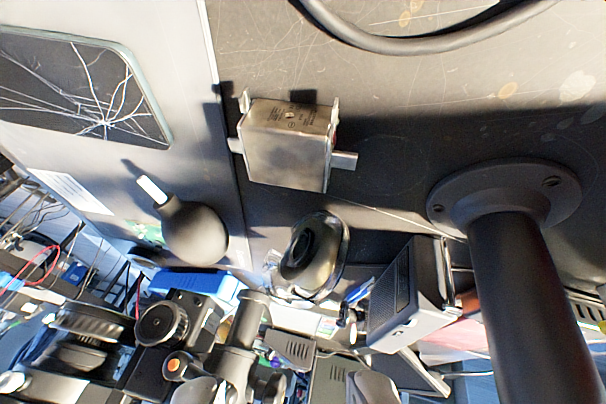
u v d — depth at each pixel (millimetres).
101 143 221
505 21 98
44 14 143
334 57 127
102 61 147
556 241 192
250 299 300
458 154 153
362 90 137
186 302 289
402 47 112
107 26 139
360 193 200
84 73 156
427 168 167
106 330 274
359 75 131
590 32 101
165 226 227
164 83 158
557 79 114
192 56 140
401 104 138
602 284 220
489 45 110
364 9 110
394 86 131
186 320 260
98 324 273
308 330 614
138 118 175
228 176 216
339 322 361
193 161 211
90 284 4620
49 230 2981
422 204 194
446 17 106
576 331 114
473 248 156
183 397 70
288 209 239
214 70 144
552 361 107
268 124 138
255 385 255
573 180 143
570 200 152
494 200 153
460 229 175
